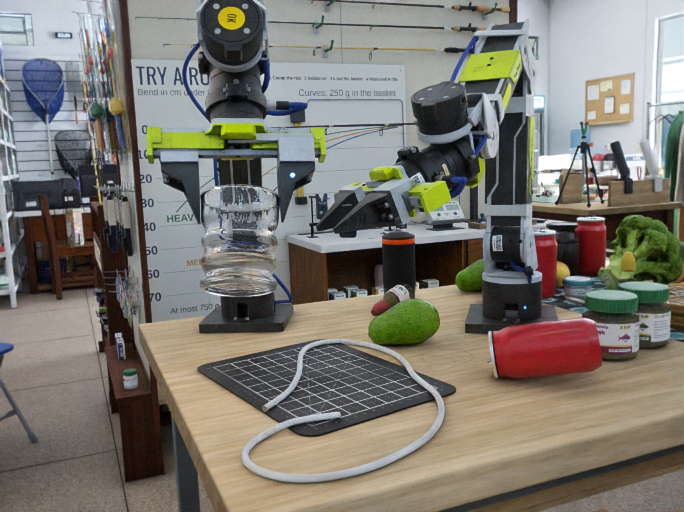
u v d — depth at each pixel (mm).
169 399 836
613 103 8849
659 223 1281
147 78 2664
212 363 917
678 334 980
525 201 998
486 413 714
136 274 2633
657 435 682
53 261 5632
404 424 692
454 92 726
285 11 2864
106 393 3319
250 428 696
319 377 842
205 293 2868
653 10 8173
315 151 704
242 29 643
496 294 1039
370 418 705
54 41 7354
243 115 682
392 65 3075
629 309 858
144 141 2690
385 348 943
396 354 913
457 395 770
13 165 6645
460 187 712
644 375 814
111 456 2599
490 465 602
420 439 637
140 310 2614
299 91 2917
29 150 7376
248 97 685
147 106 2678
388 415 718
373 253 3151
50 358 3962
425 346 970
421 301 967
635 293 913
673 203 3222
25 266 7488
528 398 753
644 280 1339
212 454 638
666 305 935
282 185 683
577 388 778
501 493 612
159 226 2756
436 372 853
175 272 2806
